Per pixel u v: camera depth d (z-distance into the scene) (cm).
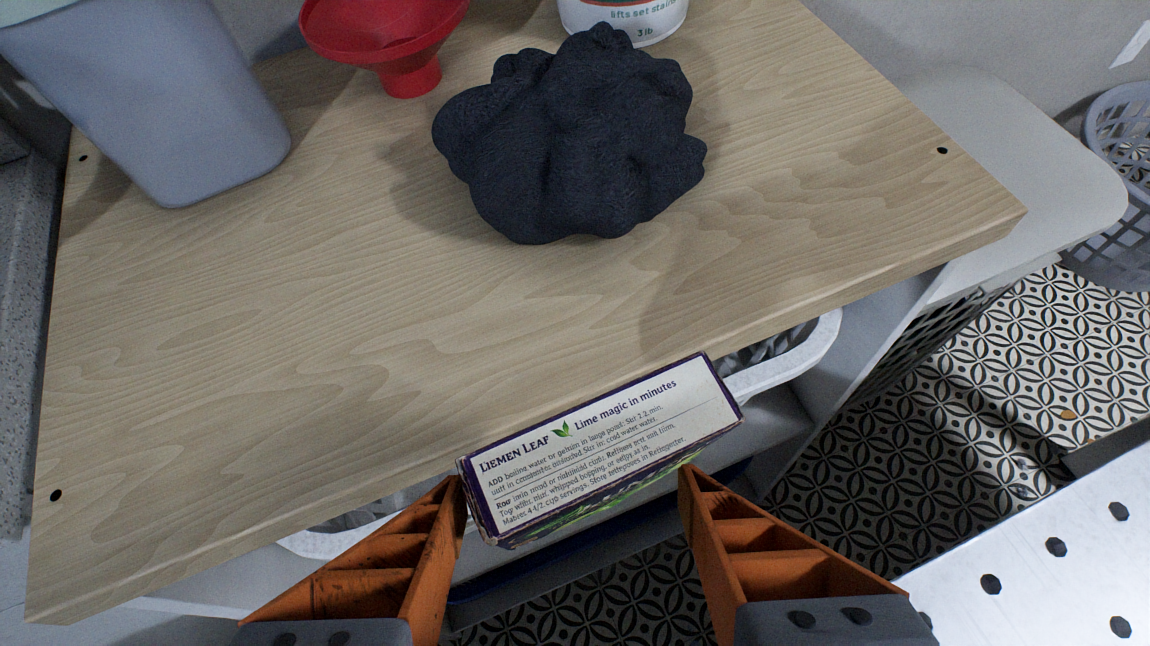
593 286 39.4
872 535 113.6
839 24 85.0
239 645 12.2
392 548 15.7
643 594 112.2
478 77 51.9
